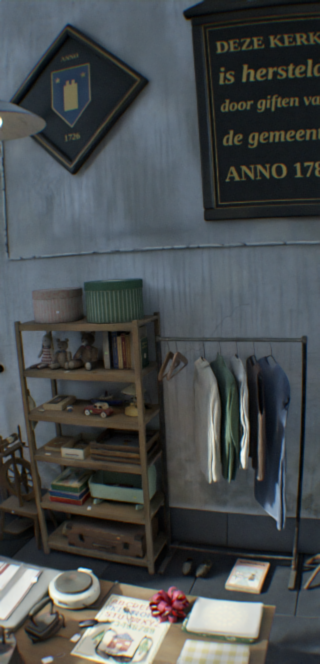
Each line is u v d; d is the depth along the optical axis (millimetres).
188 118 2825
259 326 2917
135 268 3116
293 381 2905
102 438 3162
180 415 3192
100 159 3062
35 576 1851
